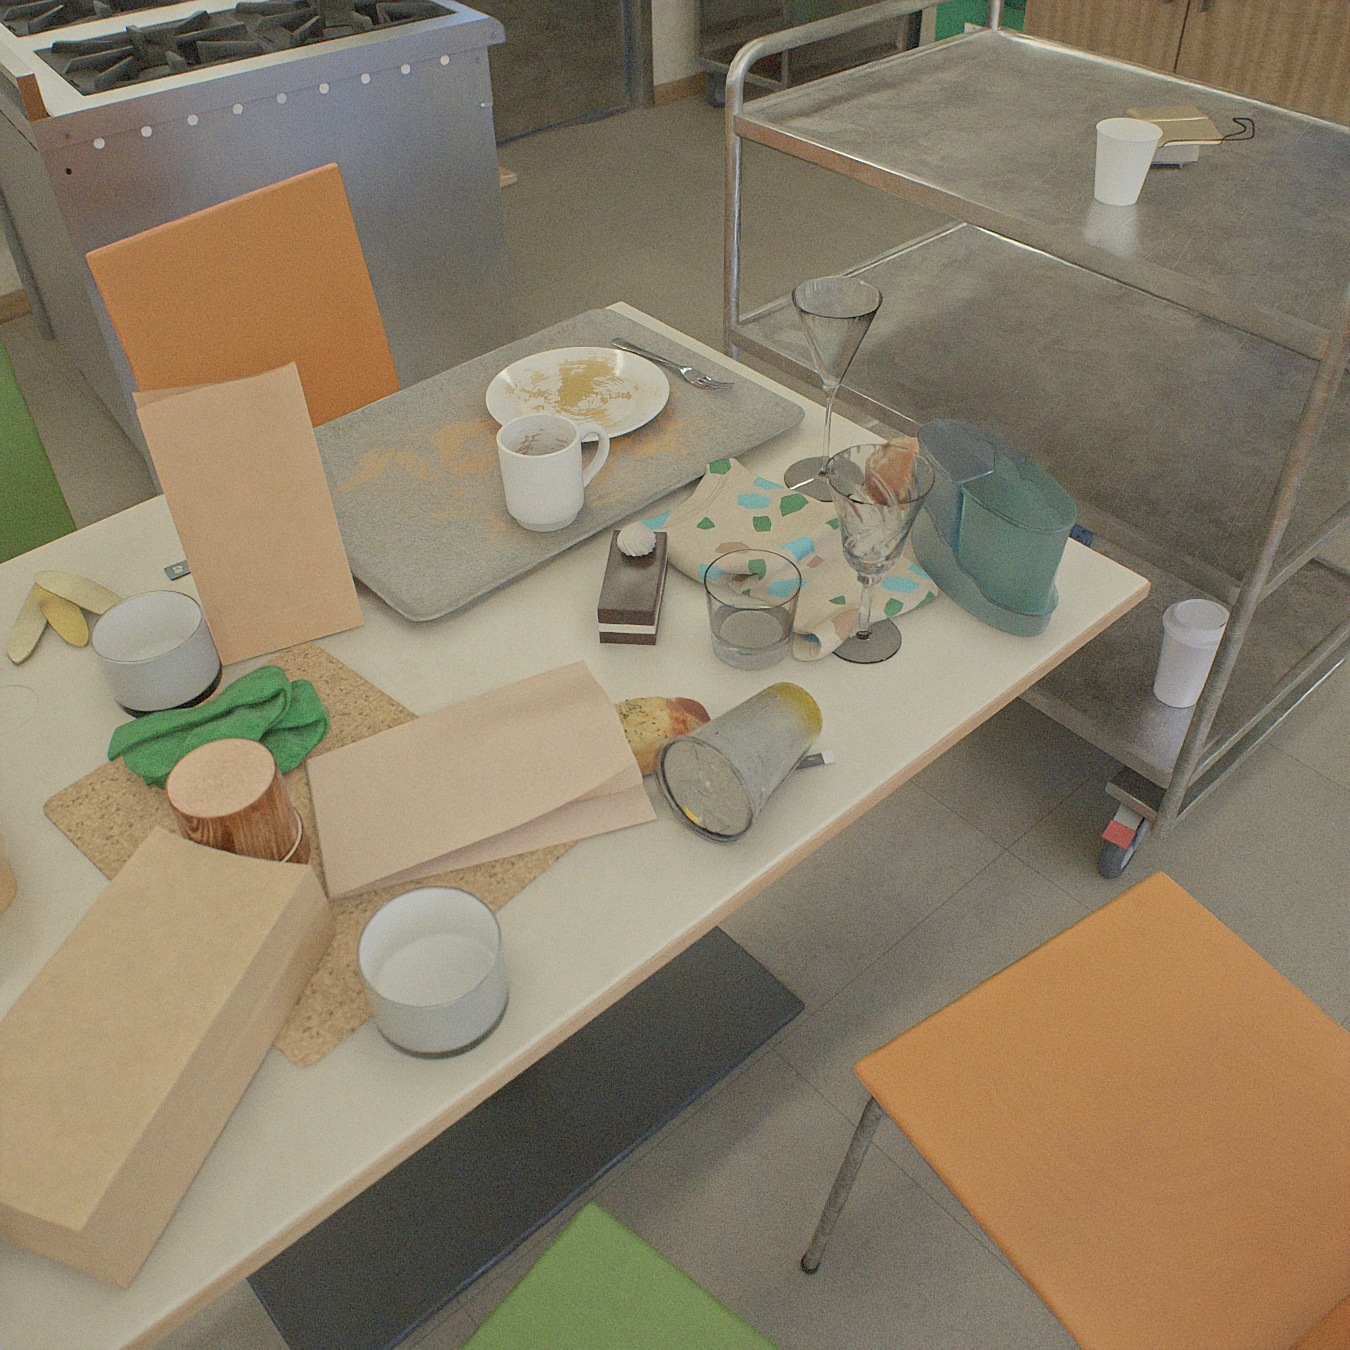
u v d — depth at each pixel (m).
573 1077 1.622
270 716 1.026
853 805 1.009
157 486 2.386
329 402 1.917
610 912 0.932
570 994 0.881
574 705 1.008
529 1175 1.526
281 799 0.915
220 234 1.705
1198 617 1.678
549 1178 1.522
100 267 1.602
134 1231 0.724
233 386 1.024
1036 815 1.956
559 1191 1.510
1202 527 1.534
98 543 1.281
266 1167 0.790
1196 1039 1.152
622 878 0.955
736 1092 1.622
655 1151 1.565
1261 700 1.754
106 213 2.058
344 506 1.309
